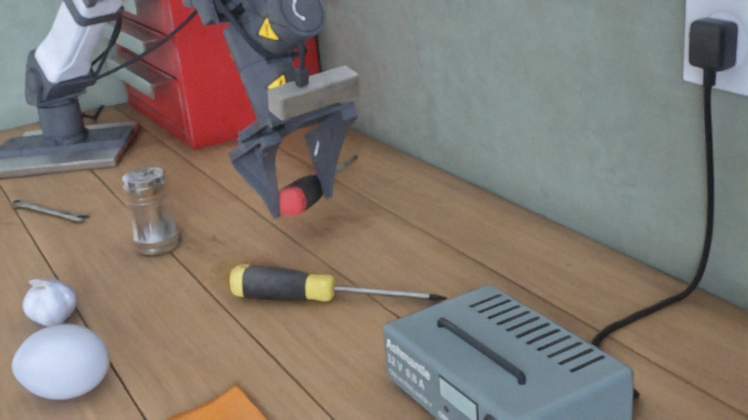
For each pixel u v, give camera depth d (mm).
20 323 895
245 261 982
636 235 902
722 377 711
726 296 819
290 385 755
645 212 881
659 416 673
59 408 751
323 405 726
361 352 793
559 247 948
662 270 883
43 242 1077
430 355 674
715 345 753
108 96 1620
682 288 846
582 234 975
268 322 856
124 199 1185
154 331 858
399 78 1219
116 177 1267
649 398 695
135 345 837
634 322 799
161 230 1007
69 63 1255
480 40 1037
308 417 712
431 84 1154
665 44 800
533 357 659
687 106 798
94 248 1048
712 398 687
